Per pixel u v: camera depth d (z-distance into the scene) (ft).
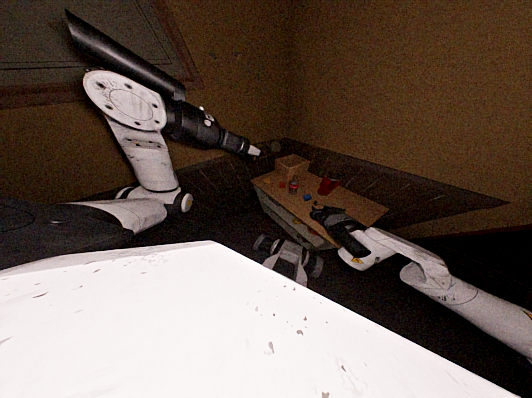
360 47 1.072
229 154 2.144
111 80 0.388
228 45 1.198
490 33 0.697
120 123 0.635
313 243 2.438
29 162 1.104
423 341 2.165
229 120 1.734
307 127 2.013
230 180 2.667
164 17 0.895
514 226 1.093
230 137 0.845
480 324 0.504
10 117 0.906
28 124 0.964
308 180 2.462
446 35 0.785
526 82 0.710
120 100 0.428
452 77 0.860
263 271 0.175
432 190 1.318
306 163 2.240
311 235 2.565
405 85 1.028
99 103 0.408
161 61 1.053
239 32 1.172
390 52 0.977
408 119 1.140
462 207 1.242
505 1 0.630
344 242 0.757
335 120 1.620
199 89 1.328
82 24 0.359
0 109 0.840
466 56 0.782
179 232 3.152
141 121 0.498
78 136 1.138
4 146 0.981
